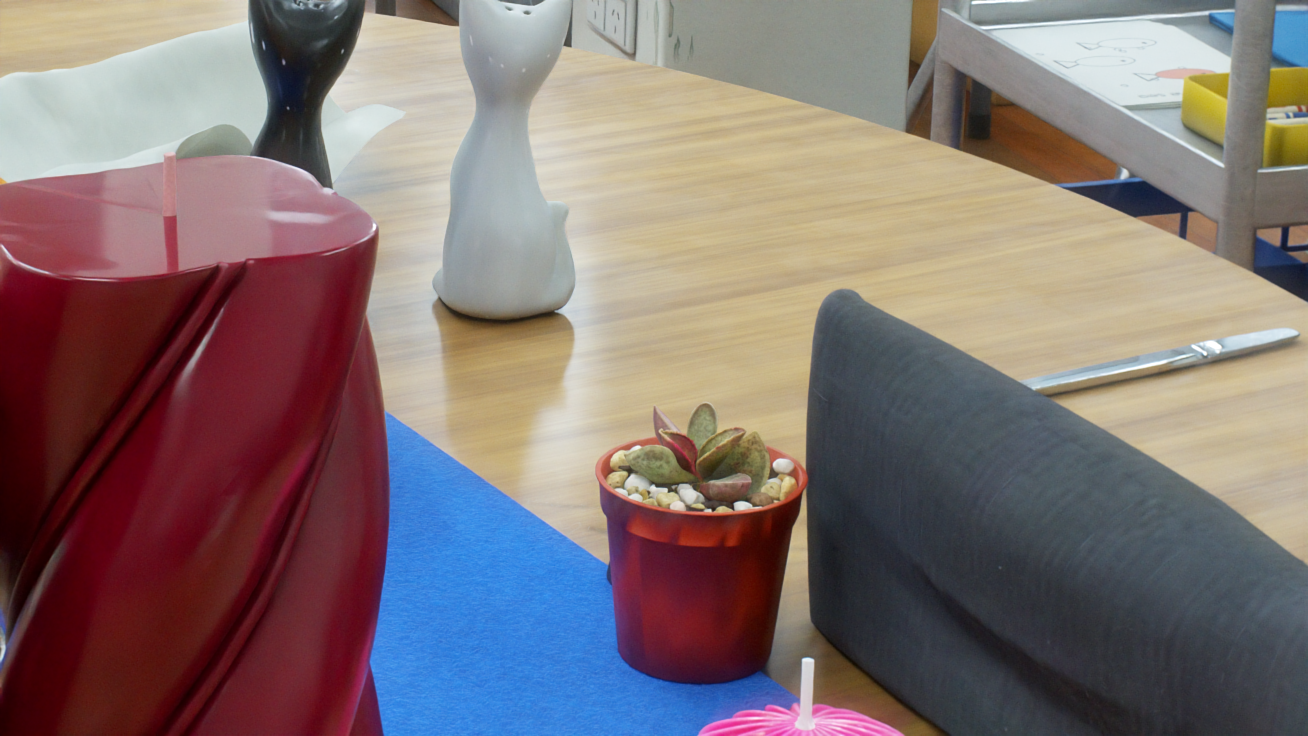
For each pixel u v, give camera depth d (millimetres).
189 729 561
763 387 1054
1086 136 2272
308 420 546
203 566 544
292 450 546
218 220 563
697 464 845
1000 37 2465
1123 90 2329
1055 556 762
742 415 1030
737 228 1214
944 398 816
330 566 564
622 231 1210
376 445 575
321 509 565
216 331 542
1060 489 775
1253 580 724
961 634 808
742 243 1197
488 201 1106
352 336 552
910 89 3302
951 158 1304
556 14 1101
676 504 835
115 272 535
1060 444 789
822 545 864
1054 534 766
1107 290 1150
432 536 931
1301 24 2510
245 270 542
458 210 1113
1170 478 771
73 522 553
